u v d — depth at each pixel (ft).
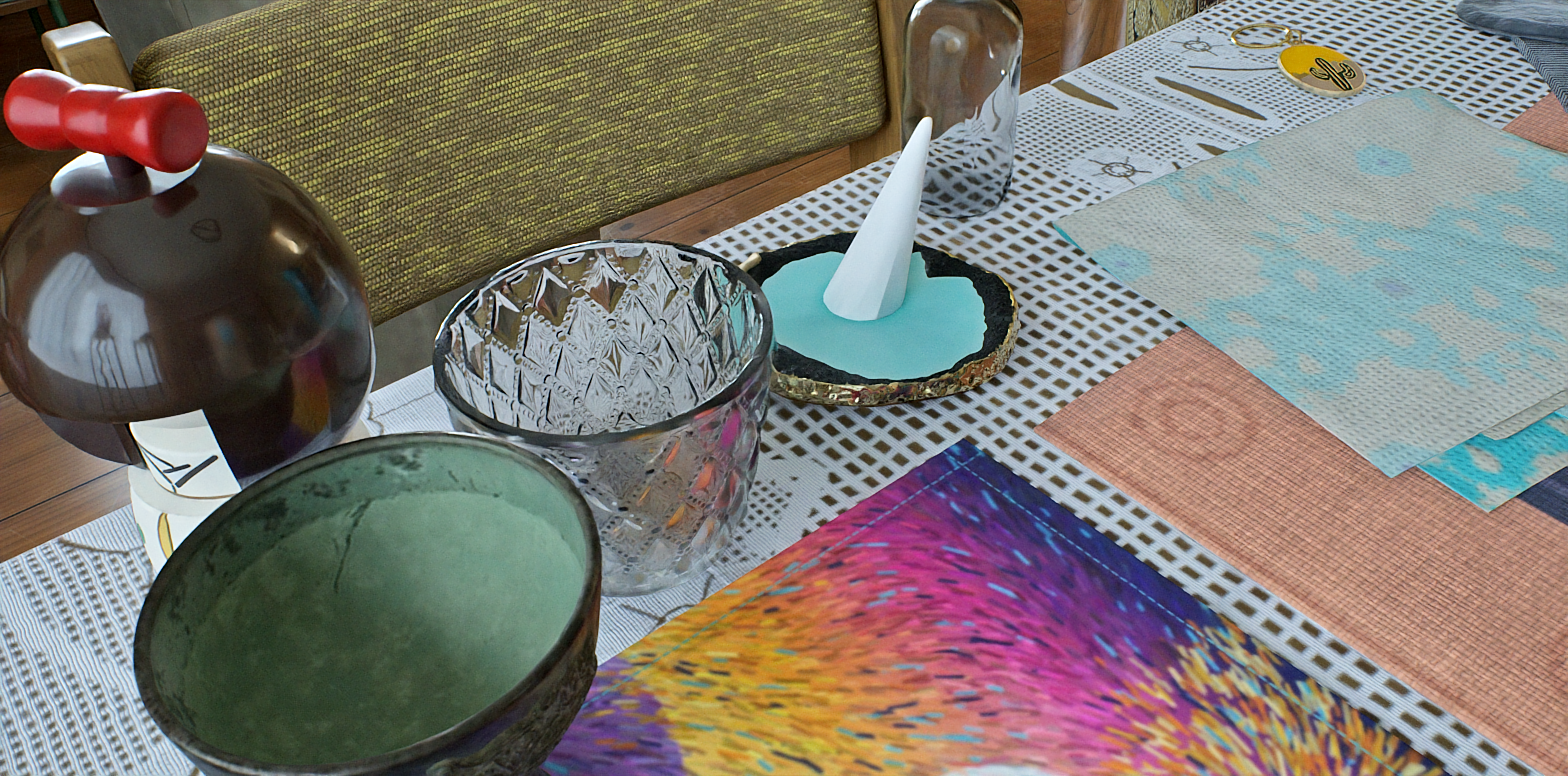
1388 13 1.832
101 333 0.706
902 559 1.033
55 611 1.040
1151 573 1.009
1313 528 1.039
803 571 1.028
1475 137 1.489
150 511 0.841
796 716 0.918
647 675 0.953
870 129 2.587
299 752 0.718
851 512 1.078
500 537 0.791
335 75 1.977
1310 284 1.283
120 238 0.711
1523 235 1.334
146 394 0.720
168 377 0.720
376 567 0.795
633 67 2.287
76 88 0.719
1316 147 1.485
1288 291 1.279
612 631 0.996
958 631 0.972
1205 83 1.695
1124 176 1.514
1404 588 0.985
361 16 1.986
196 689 0.689
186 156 0.717
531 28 2.160
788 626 0.984
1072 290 1.335
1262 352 1.211
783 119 2.484
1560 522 1.031
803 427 1.183
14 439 5.080
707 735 0.909
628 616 1.007
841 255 1.347
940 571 1.021
